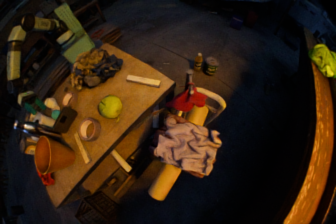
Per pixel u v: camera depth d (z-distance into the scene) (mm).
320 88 176
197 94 397
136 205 936
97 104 463
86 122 416
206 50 1441
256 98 1116
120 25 2066
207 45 1477
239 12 1908
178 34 1637
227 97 1172
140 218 882
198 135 483
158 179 553
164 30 1727
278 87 1109
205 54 1414
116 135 406
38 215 873
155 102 437
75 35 569
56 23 358
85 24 2152
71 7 2002
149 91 446
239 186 857
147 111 438
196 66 1241
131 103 440
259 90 1141
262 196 281
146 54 1539
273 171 333
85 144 411
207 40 1520
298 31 1354
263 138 960
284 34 1562
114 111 379
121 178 1045
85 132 425
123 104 443
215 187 902
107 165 686
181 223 819
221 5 2144
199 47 1475
